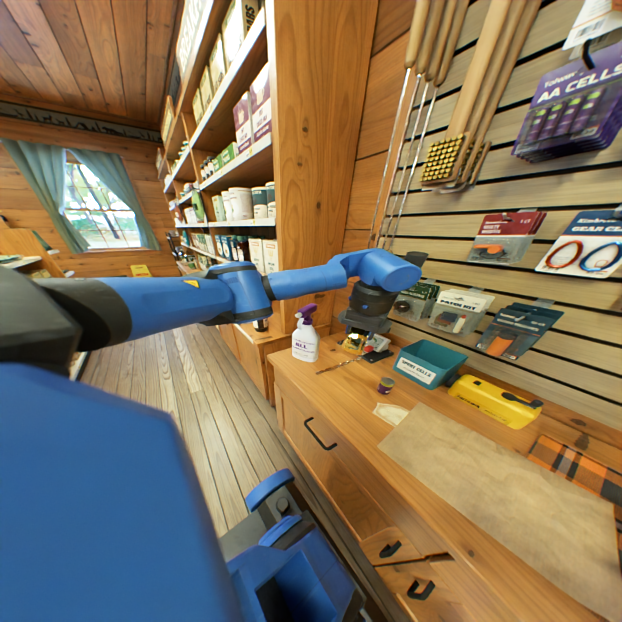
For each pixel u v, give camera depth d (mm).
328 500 784
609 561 282
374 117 592
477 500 346
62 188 2582
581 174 347
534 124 301
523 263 438
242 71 582
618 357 381
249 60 543
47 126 2355
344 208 757
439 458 410
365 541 610
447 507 339
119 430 60
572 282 394
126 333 183
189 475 62
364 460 420
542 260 390
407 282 334
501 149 408
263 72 516
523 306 440
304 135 565
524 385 509
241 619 67
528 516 326
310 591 308
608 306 370
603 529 312
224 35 594
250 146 681
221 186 1174
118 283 186
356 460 471
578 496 351
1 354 96
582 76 265
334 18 468
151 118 2630
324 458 671
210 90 770
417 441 443
